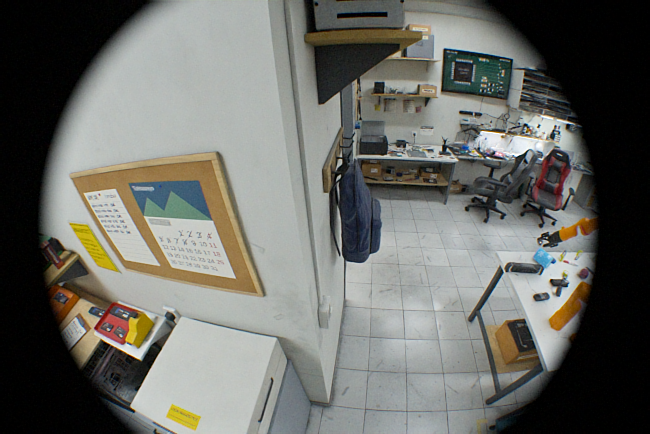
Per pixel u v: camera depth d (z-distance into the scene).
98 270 0.883
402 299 2.128
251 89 0.335
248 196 0.461
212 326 0.809
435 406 1.310
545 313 0.976
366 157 3.193
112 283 0.921
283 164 0.407
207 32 0.285
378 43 0.502
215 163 0.415
